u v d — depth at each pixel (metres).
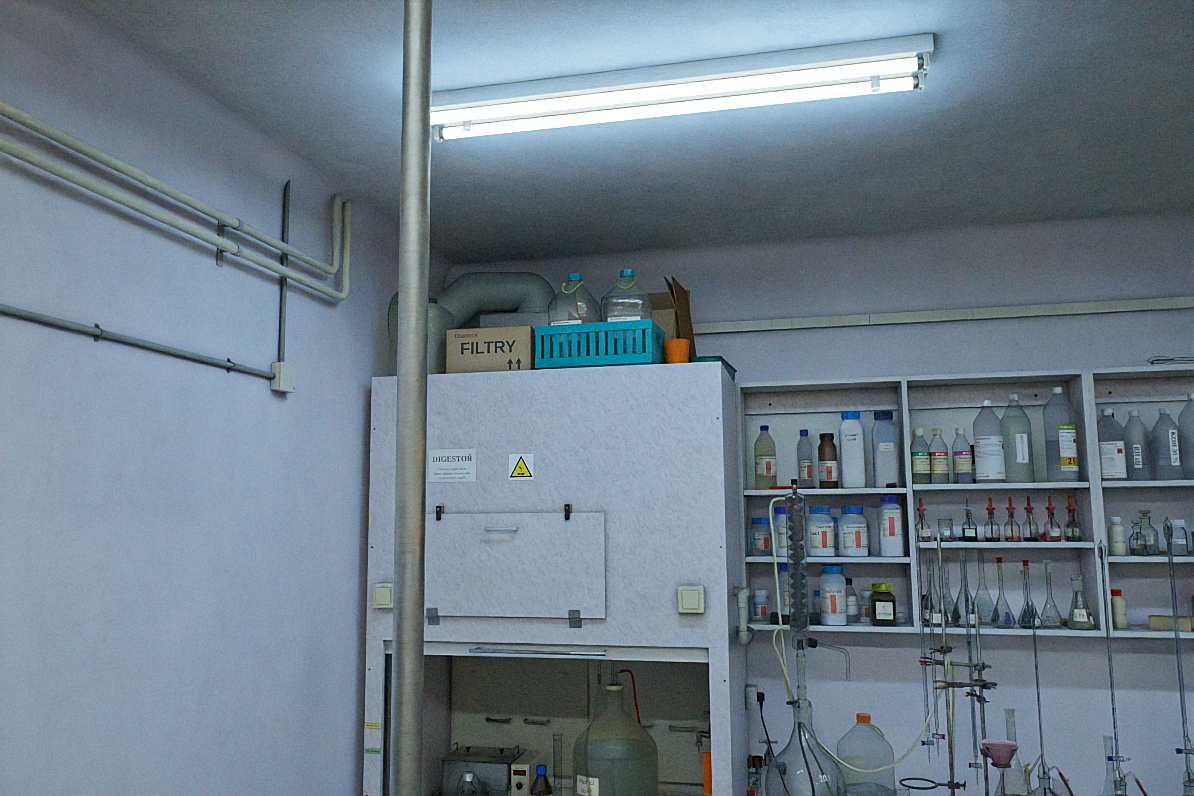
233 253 2.472
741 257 3.725
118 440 2.108
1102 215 3.350
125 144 2.166
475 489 3.093
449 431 3.139
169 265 2.300
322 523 2.967
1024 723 3.305
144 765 2.150
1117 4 1.949
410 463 0.969
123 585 2.106
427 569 3.083
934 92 2.352
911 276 3.581
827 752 3.182
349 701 3.093
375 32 2.036
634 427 2.995
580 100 2.244
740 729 3.151
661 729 3.507
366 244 3.336
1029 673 3.321
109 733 2.048
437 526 3.093
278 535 2.721
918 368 3.534
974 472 3.374
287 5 1.925
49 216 1.939
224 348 2.503
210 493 2.422
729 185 3.009
